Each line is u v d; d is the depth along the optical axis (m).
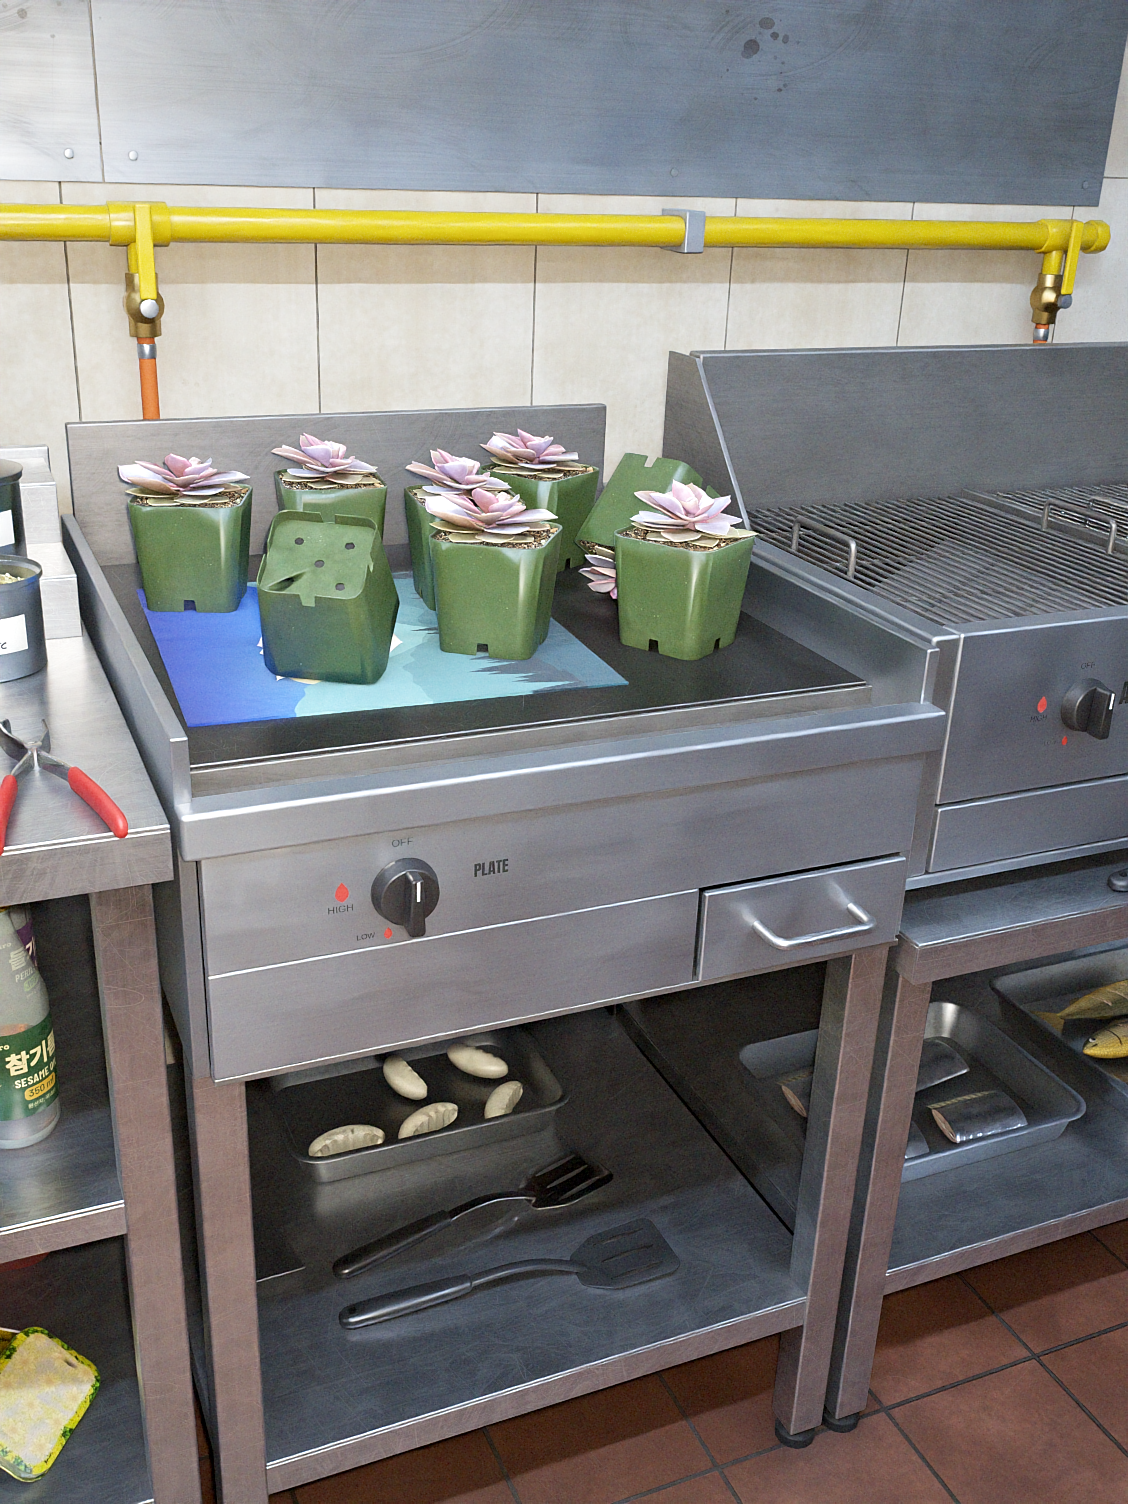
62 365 1.475
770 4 1.627
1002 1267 1.745
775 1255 1.464
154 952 0.993
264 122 1.464
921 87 1.738
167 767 0.954
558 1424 1.508
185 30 1.406
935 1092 1.726
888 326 1.845
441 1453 1.470
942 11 1.713
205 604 1.326
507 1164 1.579
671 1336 1.360
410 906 0.995
